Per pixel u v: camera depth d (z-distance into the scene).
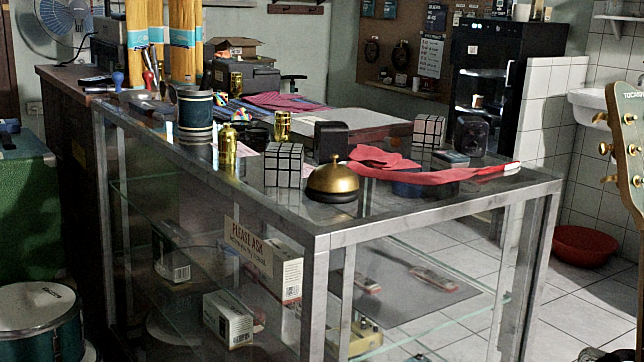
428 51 3.818
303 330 0.830
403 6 3.947
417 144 1.216
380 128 1.251
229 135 1.012
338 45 4.610
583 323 2.337
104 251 1.689
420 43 3.867
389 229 0.850
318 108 1.526
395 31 4.041
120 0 3.640
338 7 4.545
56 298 1.548
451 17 3.626
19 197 1.692
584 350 0.833
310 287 0.799
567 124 3.005
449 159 1.067
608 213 2.992
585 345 2.187
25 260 1.750
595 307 2.466
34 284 1.613
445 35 3.683
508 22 2.843
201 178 1.048
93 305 1.887
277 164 0.914
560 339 2.218
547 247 1.117
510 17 2.947
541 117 2.858
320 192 0.871
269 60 3.890
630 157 0.717
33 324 1.428
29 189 1.702
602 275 2.761
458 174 1.028
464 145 1.145
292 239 0.821
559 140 3.002
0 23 3.359
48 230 1.765
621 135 0.717
